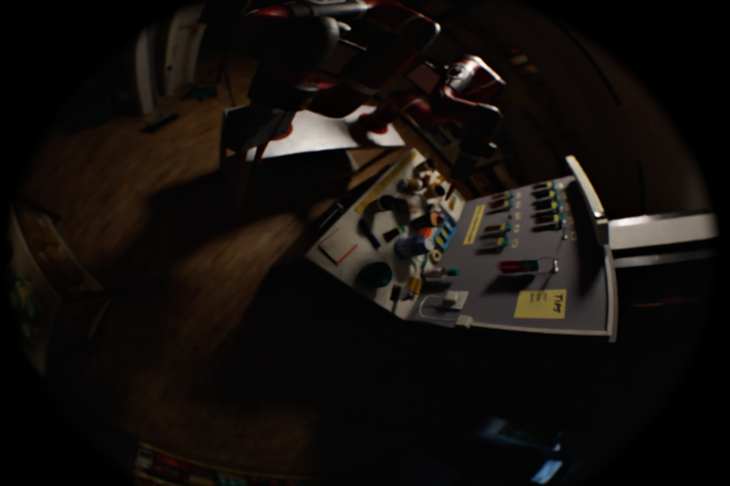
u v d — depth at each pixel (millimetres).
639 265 265
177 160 996
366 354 1669
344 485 1025
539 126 1628
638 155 551
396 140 1130
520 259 608
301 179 1291
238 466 787
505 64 1103
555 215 564
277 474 927
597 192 1861
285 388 1259
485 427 3288
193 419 805
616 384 591
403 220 852
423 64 548
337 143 893
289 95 202
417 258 835
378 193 794
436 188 847
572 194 563
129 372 656
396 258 808
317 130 840
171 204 997
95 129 455
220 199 1188
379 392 1694
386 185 823
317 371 1418
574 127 1343
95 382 422
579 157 1665
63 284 333
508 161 2280
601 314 284
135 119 697
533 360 1178
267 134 297
